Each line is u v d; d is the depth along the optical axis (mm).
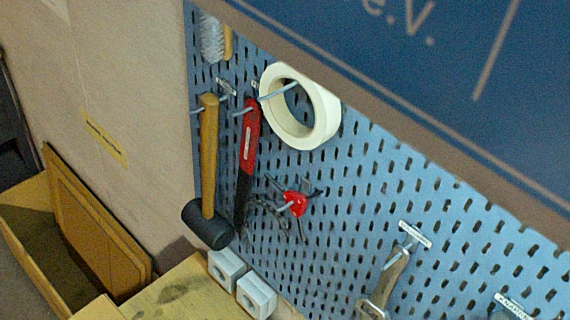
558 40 102
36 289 2039
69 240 2023
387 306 746
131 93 1101
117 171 1430
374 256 741
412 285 680
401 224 634
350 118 615
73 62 1278
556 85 106
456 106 127
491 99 119
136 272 1623
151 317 1082
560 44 102
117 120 1240
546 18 101
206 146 815
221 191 967
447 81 126
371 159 622
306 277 884
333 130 625
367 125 600
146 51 957
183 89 922
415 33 126
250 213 923
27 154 2032
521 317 559
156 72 968
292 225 835
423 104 135
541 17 102
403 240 650
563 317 541
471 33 115
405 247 631
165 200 1259
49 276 2041
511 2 105
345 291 812
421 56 128
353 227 715
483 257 563
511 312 568
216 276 1108
